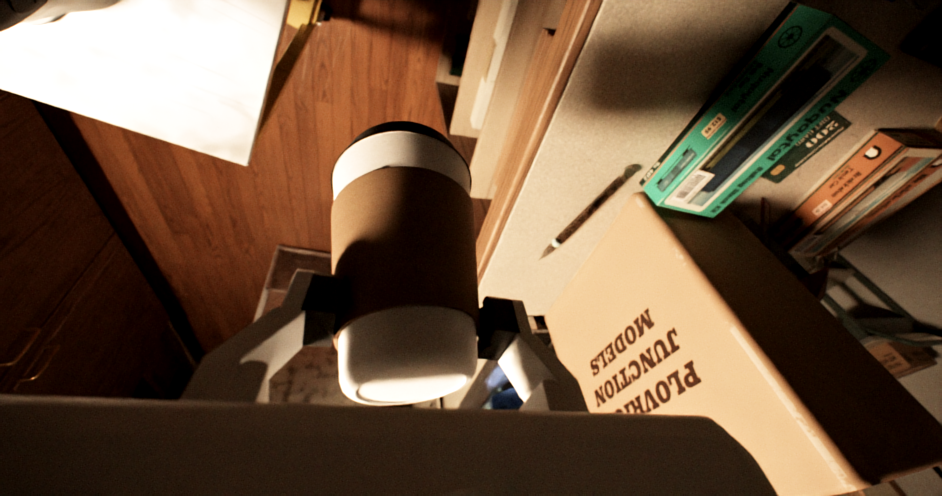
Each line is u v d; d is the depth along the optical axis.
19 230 0.899
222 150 0.445
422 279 0.108
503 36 0.665
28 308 0.936
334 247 0.127
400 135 0.143
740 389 0.262
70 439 0.055
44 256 0.973
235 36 0.361
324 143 1.253
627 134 0.324
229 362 0.078
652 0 0.243
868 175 0.383
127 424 0.059
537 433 0.083
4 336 0.878
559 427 0.086
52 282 1.003
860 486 0.200
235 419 0.065
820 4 0.267
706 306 0.291
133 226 1.356
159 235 1.409
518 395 0.656
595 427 0.090
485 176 0.659
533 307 0.529
